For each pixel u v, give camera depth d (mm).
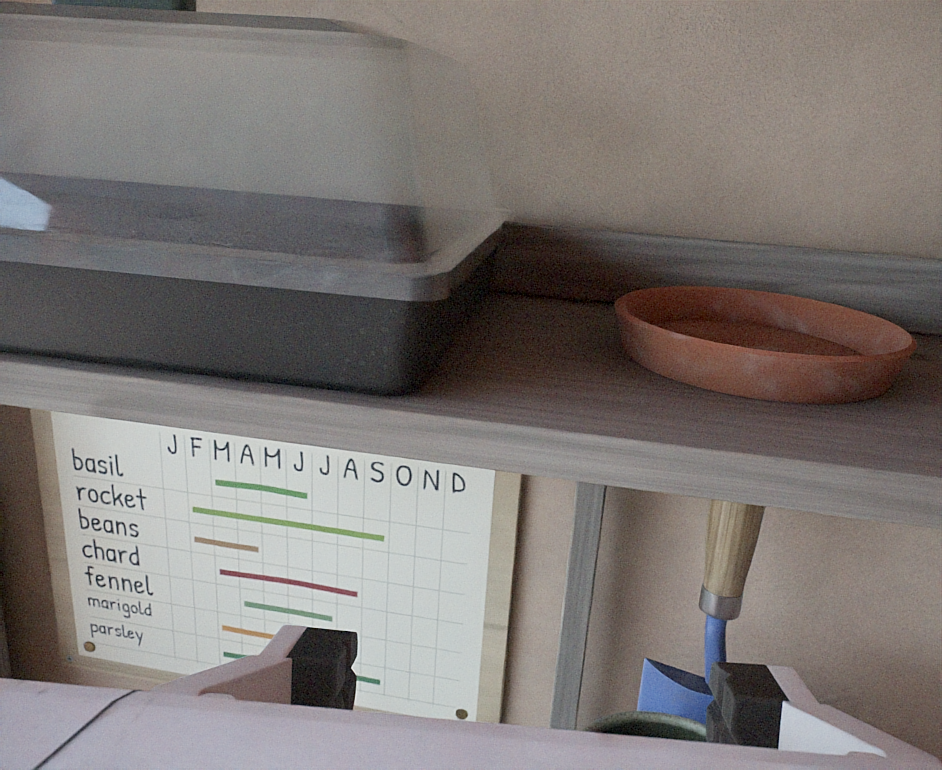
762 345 410
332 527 623
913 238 495
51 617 715
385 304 296
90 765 92
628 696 633
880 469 280
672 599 600
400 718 107
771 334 433
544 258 507
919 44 463
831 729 127
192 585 664
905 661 582
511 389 337
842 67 474
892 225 495
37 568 700
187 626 678
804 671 599
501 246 510
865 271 476
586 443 295
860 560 565
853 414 334
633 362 387
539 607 623
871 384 345
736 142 496
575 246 501
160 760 94
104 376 323
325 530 625
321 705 143
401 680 656
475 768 96
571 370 368
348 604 642
